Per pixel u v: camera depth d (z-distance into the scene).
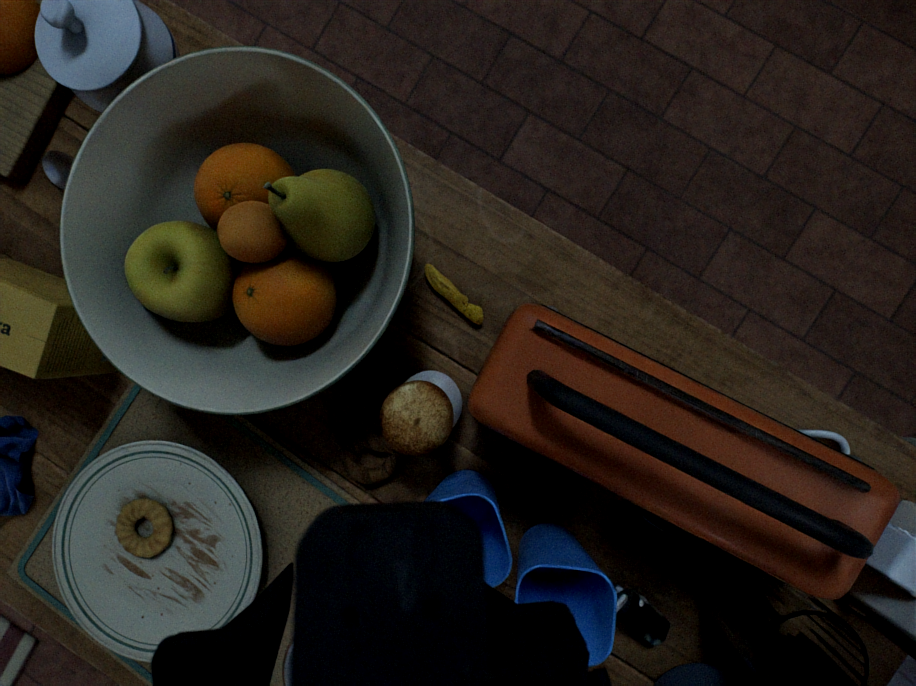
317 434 0.438
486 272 0.425
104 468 0.433
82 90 0.378
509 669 0.185
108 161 0.363
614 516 0.417
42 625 0.460
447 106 1.349
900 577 0.331
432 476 0.430
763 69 1.283
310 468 0.434
